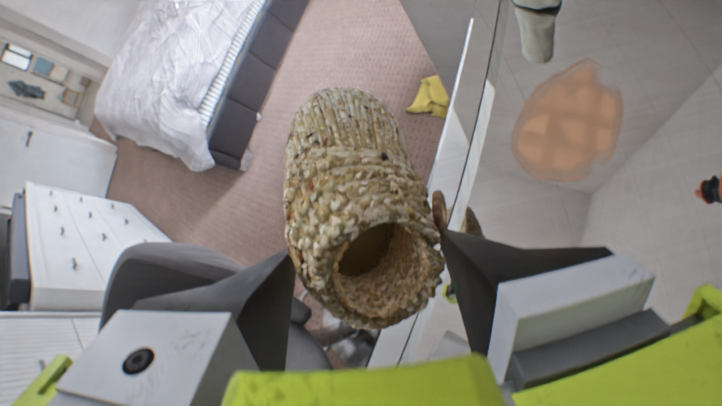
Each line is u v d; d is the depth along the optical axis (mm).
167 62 1153
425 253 103
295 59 1624
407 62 1277
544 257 70
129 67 1514
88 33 2225
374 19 1420
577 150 222
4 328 505
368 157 108
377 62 1352
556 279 57
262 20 1383
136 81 1317
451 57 688
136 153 2500
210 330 58
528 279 60
